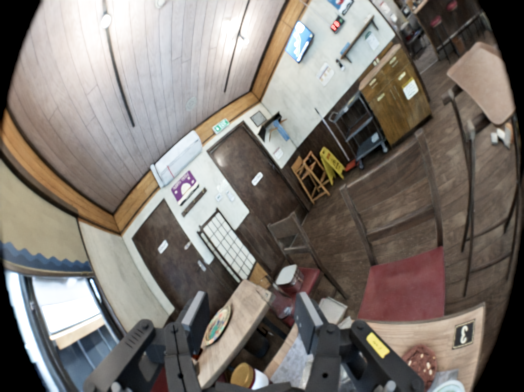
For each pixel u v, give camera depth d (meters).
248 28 1.572
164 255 1.701
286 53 2.149
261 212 2.548
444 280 0.123
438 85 0.583
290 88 2.531
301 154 3.250
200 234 1.966
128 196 1.631
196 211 2.067
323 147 2.612
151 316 1.069
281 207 2.731
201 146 2.235
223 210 2.239
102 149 0.833
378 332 0.160
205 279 1.856
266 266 2.261
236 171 2.567
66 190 0.399
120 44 0.462
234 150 2.661
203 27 1.077
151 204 1.790
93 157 0.738
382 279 0.409
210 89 2.029
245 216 2.351
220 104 2.589
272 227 1.180
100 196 1.044
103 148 0.843
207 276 1.880
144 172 1.802
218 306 1.811
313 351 0.060
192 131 2.135
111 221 1.297
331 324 0.061
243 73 2.420
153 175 1.901
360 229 0.522
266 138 2.952
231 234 2.091
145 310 1.034
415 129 1.001
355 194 0.495
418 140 0.223
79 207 0.588
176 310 1.545
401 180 0.317
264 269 2.152
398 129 1.189
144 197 1.760
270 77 2.655
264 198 2.642
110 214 1.346
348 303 0.866
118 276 0.892
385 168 0.357
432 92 0.730
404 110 1.010
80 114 0.396
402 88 0.907
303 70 2.152
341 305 0.287
